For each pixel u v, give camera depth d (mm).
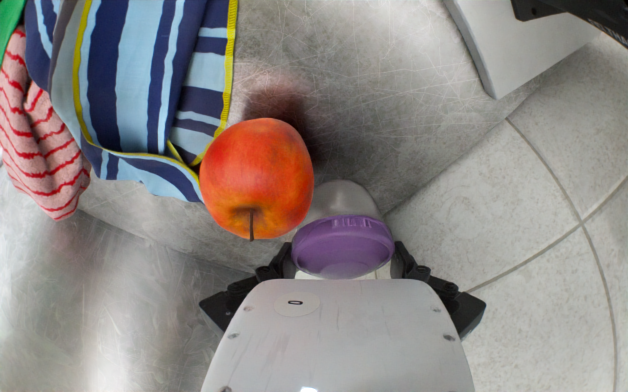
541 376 61
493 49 81
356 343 67
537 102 117
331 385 51
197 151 161
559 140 98
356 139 158
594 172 67
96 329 174
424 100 131
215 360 63
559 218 92
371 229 143
